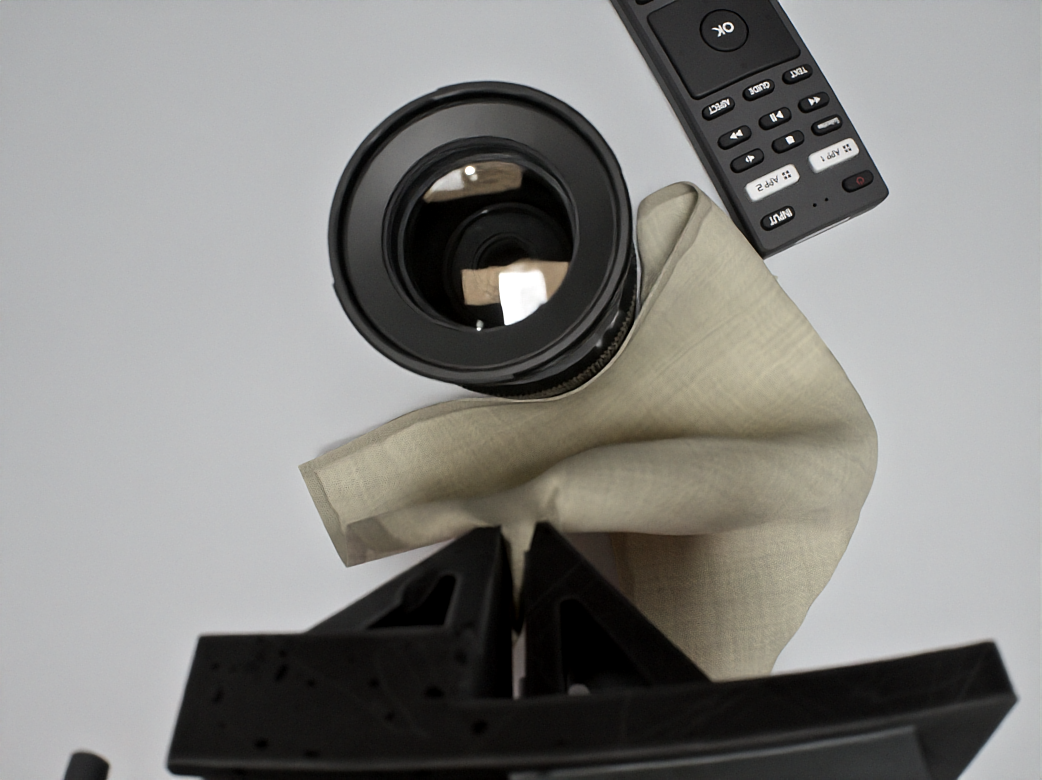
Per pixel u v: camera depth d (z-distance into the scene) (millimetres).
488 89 150
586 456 150
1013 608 232
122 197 284
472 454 249
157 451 277
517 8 264
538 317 152
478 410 237
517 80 263
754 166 231
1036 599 231
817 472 184
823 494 189
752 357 242
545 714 74
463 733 73
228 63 280
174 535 275
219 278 276
